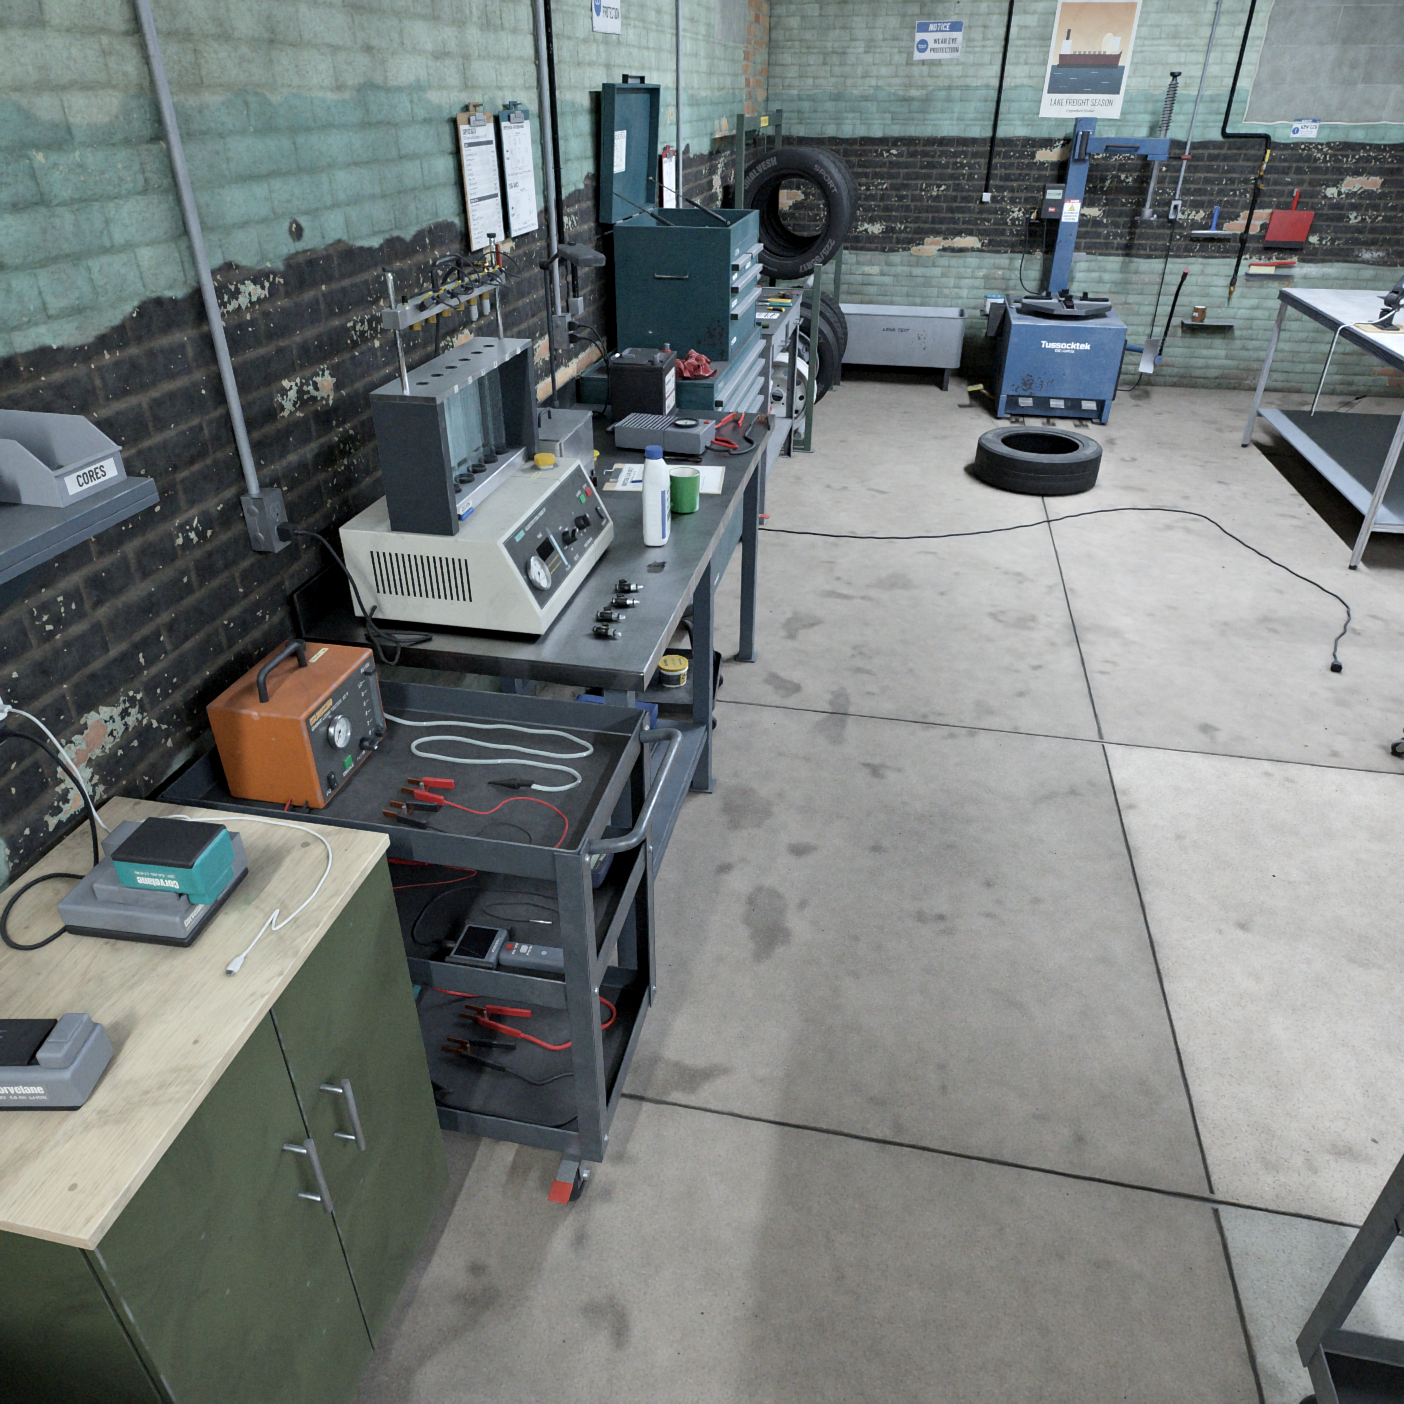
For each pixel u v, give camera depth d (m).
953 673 3.739
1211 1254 1.876
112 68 1.455
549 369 3.340
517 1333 1.755
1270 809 3.035
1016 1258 1.869
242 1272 1.245
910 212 7.124
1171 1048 2.279
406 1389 1.680
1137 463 5.840
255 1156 1.245
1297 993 2.418
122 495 1.209
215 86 1.668
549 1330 1.760
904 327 7.064
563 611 2.124
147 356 1.582
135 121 1.508
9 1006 1.209
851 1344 1.741
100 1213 0.987
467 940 1.787
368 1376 1.697
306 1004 1.325
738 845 2.888
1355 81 6.267
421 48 2.304
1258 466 5.796
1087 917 2.639
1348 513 5.155
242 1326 1.257
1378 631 4.033
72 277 1.426
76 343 1.445
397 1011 1.599
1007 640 3.964
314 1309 1.436
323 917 1.339
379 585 2.024
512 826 1.663
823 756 3.274
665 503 2.377
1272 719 3.469
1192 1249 1.884
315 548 2.106
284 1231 1.332
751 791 3.110
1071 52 6.473
